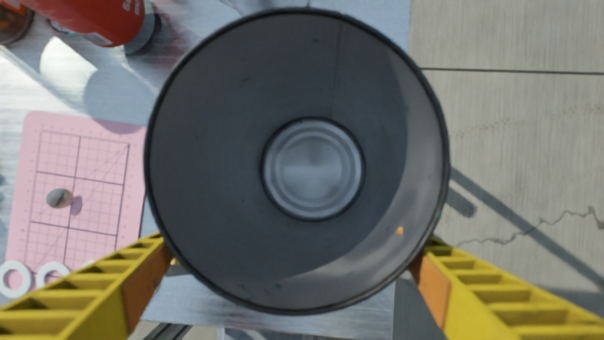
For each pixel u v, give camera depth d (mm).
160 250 110
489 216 1107
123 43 290
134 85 316
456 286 87
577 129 1084
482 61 1102
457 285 86
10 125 325
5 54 325
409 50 1118
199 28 311
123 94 317
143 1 289
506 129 1099
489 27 1099
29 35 323
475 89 1104
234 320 313
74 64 320
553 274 1095
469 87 1106
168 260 117
